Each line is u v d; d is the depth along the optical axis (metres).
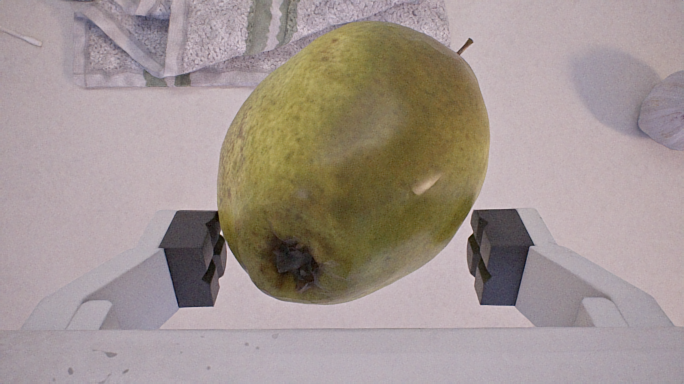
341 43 0.102
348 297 0.101
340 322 0.336
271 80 0.109
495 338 0.075
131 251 0.106
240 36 0.316
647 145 0.346
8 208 0.333
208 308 0.334
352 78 0.094
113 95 0.338
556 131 0.345
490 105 0.344
